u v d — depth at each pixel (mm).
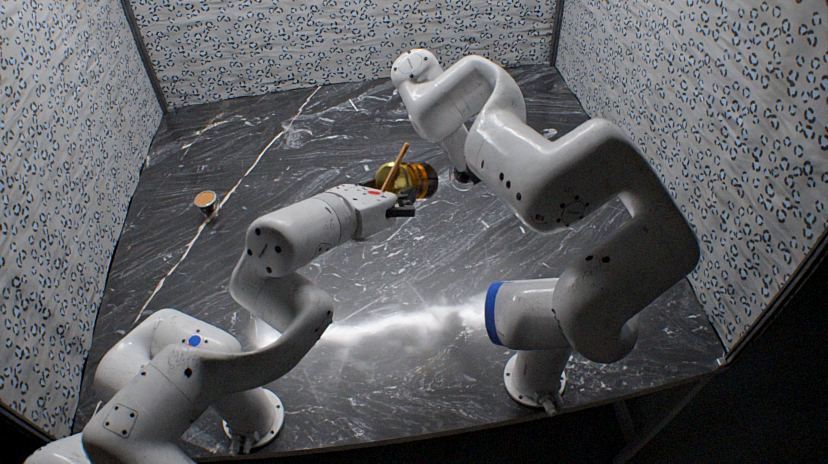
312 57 1667
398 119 1596
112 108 1316
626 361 1004
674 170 1143
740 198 913
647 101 1214
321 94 1714
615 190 495
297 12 1538
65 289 996
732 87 883
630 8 1208
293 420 945
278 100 1702
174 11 1452
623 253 475
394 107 1643
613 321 469
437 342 1057
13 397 751
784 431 1571
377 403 968
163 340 721
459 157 865
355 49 1668
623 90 1340
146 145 1536
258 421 874
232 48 1592
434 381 997
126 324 1098
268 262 569
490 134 557
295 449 904
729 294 976
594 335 469
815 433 1545
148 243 1271
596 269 476
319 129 1576
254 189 1398
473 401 964
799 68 694
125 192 1364
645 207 495
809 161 705
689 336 1032
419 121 687
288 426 936
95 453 431
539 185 482
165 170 1474
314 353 1047
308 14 1550
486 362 1021
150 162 1506
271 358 540
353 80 1758
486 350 1040
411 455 1640
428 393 979
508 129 550
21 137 881
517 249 1222
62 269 994
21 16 871
